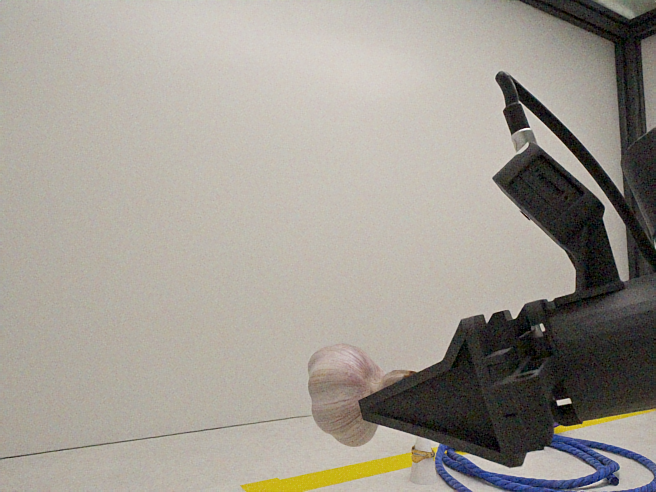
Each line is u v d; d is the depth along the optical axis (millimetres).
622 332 216
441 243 860
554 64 1070
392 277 800
